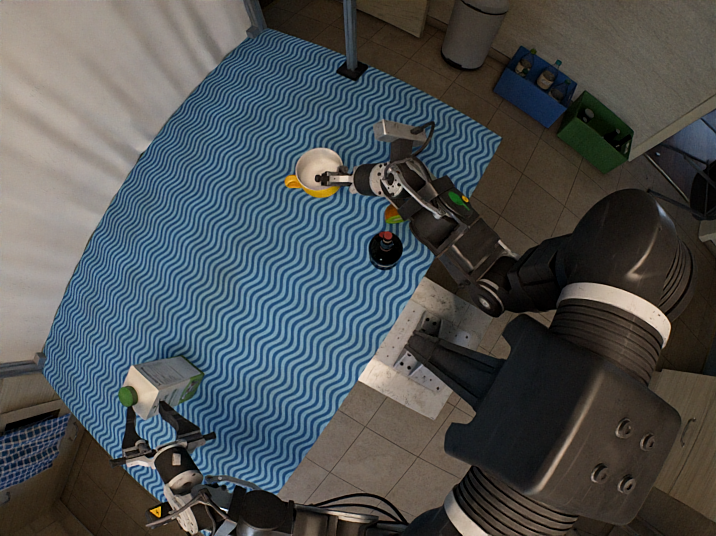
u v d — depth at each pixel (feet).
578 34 3.551
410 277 2.026
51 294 1.824
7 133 0.989
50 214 1.547
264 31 2.338
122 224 2.058
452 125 2.192
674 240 0.522
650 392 0.443
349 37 1.870
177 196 2.092
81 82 1.267
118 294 1.979
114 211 2.074
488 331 4.446
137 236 2.045
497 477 0.527
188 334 1.951
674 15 2.214
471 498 0.573
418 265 2.037
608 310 0.564
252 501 1.004
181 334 1.949
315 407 1.900
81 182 1.703
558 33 3.789
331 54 2.286
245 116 2.189
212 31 1.966
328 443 4.186
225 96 2.221
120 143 1.875
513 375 0.719
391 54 5.145
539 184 4.798
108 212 2.072
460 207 1.341
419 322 2.845
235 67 2.269
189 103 2.216
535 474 0.429
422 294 2.965
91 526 3.698
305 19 5.298
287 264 2.028
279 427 1.875
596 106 4.466
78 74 1.215
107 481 3.906
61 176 1.503
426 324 2.874
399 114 2.198
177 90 2.077
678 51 2.553
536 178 4.813
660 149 5.043
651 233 0.522
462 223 1.316
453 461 4.154
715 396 2.592
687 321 4.477
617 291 0.560
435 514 0.657
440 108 2.214
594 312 0.589
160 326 1.953
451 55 4.882
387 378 2.850
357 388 4.314
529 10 3.741
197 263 2.022
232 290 1.999
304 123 2.179
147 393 1.317
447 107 2.217
